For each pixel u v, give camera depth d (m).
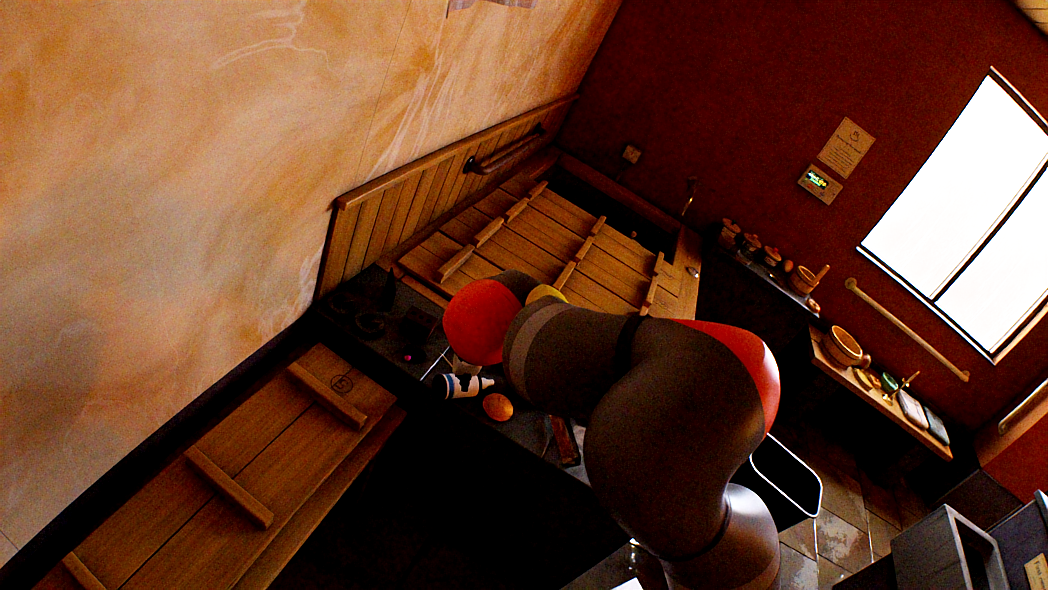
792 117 2.258
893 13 1.822
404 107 1.062
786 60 2.140
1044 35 1.487
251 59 0.582
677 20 2.244
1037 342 2.153
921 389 2.602
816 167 2.319
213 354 0.895
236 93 0.596
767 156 2.398
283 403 1.016
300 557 1.207
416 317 1.253
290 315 1.128
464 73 1.232
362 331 1.199
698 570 0.437
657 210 2.681
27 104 0.328
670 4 2.218
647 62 2.401
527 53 1.559
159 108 0.491
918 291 2.423
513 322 0.624
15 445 0.483
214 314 0.833
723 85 2.317
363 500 1.415
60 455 0.582
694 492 0.388
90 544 0.630
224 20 0.501
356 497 1.300
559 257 1.832
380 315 1.277
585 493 1.158
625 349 0.517
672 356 0.438
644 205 2.650
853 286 2.464
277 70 0.642
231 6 0.496
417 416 1.260
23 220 0.385
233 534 0.773
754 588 0.450
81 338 0.544
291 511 0.855
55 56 0.330
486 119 1.603
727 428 0.391
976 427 2.540
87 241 0.487
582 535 1.262
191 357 0.827
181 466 0.813
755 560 0.442
